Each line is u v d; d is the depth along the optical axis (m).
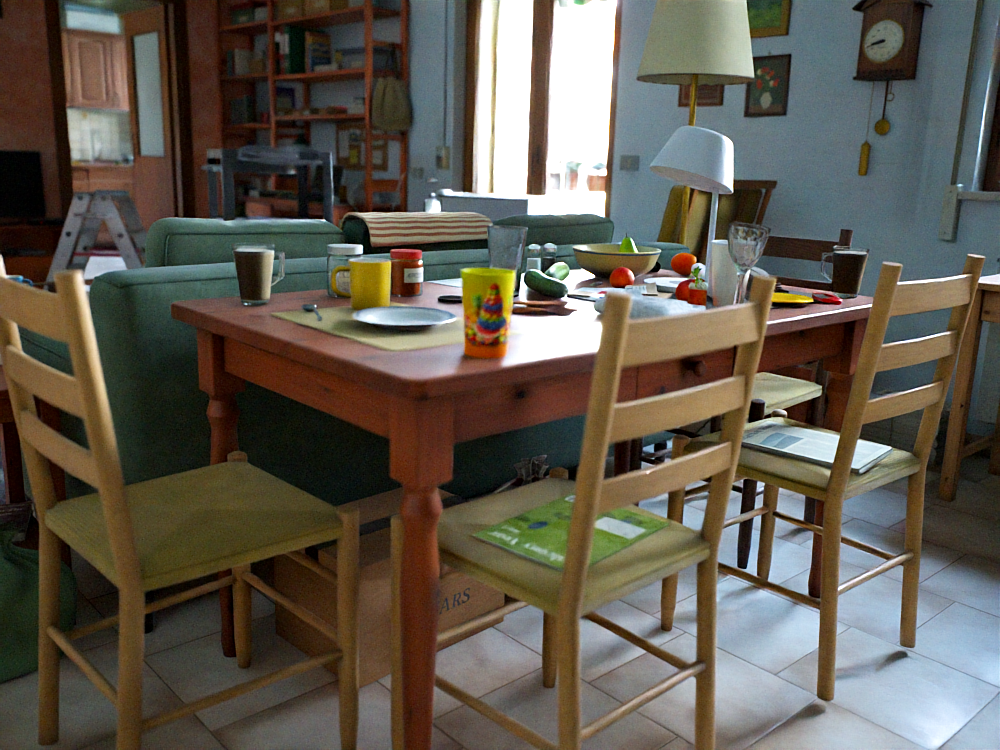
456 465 2.460
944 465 2.958
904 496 3.007
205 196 7.192
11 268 5.965
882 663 1.979
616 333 1.125
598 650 1.992
